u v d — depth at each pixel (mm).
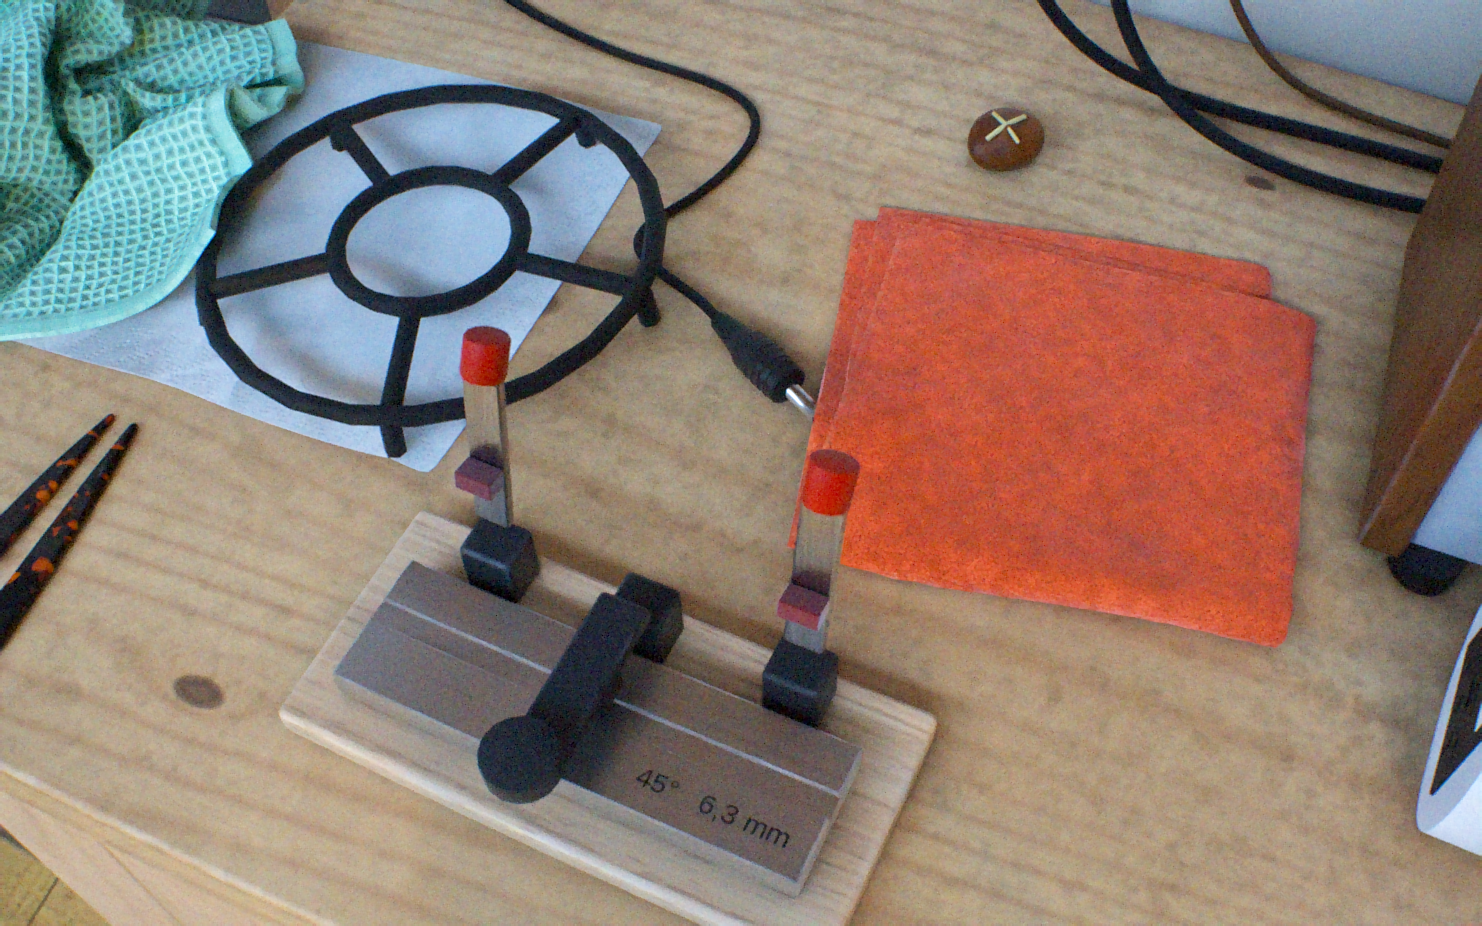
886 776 418
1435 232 482
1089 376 505
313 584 472
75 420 515
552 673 400
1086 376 505
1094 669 450
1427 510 438
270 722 443
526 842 415
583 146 589
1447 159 498
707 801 401
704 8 645
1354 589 464
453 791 417
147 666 455
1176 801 423
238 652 458
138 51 616
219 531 485
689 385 518
